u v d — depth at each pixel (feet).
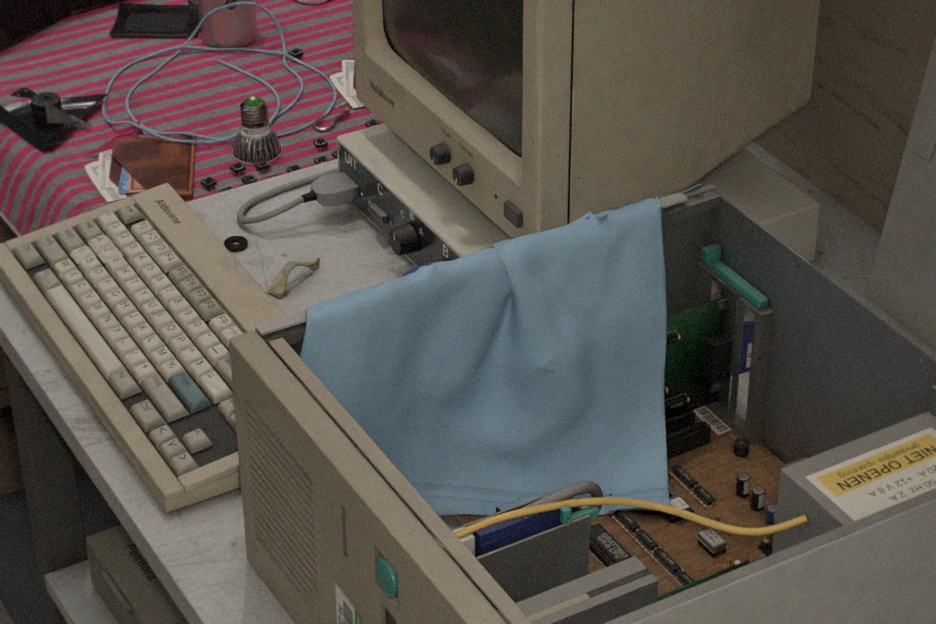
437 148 5.622
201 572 4.864
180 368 5.363
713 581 3.907
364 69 5.972
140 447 5.139
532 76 5.097
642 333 4.977
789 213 5.761
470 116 5.553
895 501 4.195
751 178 5.913
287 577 4.670
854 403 4.799
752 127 5.719
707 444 5.193
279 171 6.580
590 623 4.076
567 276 4.856
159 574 4.946
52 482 6.237
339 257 5.965
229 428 5.196
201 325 5.500
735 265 5.077
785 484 4.285
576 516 4.218
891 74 5.817
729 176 5.923
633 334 4.964
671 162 5.473
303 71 7.128
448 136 5.609
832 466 4.287
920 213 5.549
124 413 5.251
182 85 7.051
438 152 5.615
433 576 3.904
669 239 5.078
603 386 4.977
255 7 7.277
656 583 4.119
